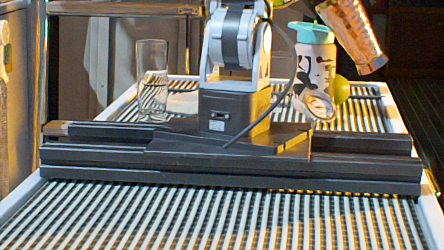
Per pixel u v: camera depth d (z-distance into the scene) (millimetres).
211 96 1174
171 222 1023
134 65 2482
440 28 6279
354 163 1117
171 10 2086
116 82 2489
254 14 1167
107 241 958
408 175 1113
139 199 1105
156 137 1194
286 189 1159
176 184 1172
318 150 1262
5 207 1043
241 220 1035
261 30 1167
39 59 2149
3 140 2101
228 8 1182
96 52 2490
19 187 1123
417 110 5269
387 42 6259
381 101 1755
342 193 1146
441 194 3621
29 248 933
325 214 1062
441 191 3662
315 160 1122
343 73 2542
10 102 2319
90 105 2499
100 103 2481
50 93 2601
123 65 2485
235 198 1117
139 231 991
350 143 1248
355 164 1117
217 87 1176
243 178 1136
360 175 1126
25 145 2457
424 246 961
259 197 1123
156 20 2470
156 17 2131
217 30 1165
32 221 1017
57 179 1183
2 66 2122
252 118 1167
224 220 1034
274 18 2466
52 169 1161
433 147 4391
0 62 2117
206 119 1183
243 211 1067
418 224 1032
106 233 983
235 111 1162
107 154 1149
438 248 940
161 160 1143
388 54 6274
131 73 2484
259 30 1168
